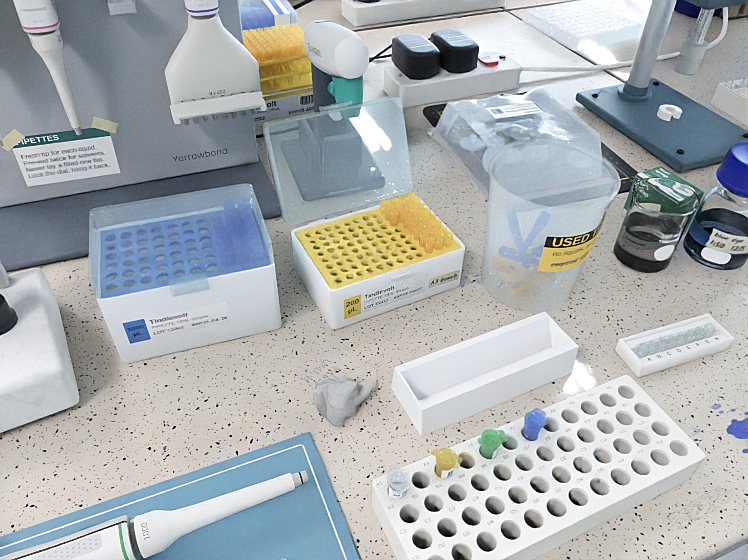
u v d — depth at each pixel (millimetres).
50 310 440
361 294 475
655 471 371
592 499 356
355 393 429
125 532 325
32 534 359
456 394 411
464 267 549
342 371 458
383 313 504
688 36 983
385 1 992
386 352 473
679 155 672
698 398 446
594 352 477
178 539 358
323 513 372
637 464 381
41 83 531
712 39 975
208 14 499
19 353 406
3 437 411
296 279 533
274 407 433
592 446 383
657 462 390
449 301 516
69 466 396
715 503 385
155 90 570
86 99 553
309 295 519
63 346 434
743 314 511
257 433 417
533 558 356
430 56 752
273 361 464
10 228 567
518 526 345
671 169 680
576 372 462
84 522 365
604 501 356
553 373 450
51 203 597
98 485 386
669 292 530
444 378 440
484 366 452
